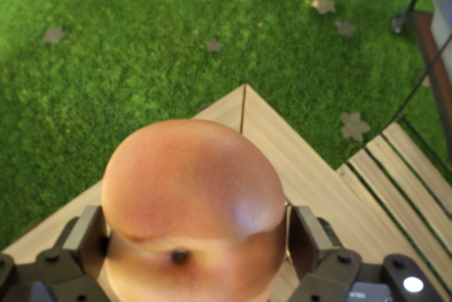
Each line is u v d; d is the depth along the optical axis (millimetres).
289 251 157
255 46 1556
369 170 762
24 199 1229
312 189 452
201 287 131
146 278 135
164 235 126
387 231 426
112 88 1440
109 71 1492
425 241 688
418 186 734
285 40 1577
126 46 1548
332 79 1478
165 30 1599
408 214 715
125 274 138
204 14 1647
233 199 125
